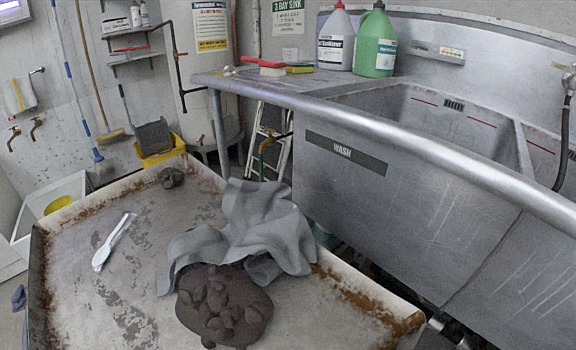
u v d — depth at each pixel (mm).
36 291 256
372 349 242
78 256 351
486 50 551
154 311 284
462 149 248
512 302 248
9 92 864
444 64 694
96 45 1213
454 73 679
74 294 285
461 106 664
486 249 272
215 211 468
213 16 1237
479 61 588
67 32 1030
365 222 463
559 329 180
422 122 813
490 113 591
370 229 459
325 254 339
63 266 327
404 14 724
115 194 501
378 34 651
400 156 346
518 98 529
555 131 458
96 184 1656
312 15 1066
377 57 692
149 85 1632
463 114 671
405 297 752
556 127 451
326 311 292
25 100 963
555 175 464
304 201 604
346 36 776
